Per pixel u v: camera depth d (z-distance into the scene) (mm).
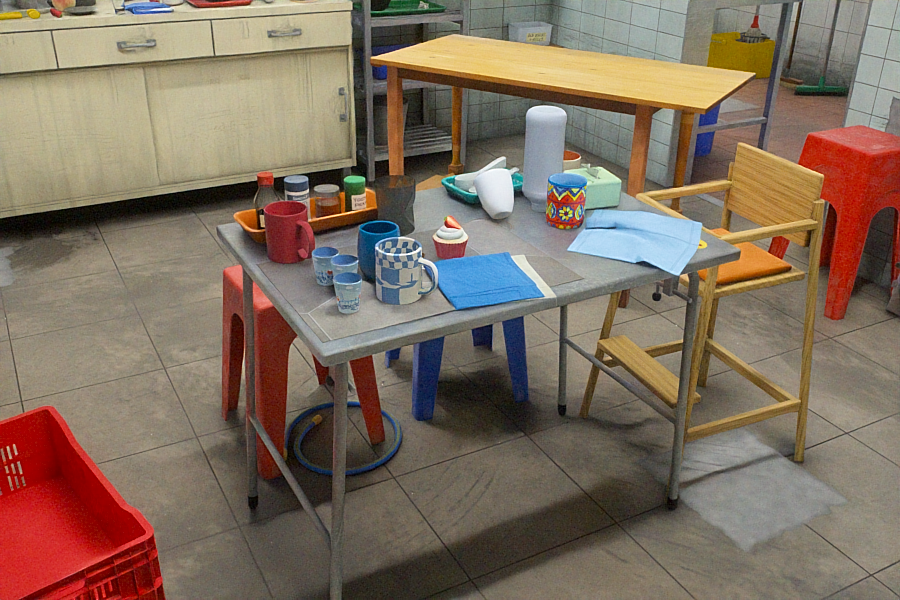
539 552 2006
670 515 2127
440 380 2654
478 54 3234
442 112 4712
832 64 6005
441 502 2155
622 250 1743
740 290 2034
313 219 1761
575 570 1958
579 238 1790
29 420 2096
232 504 2136
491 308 1516
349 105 3956
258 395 2154
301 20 3660
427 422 2457
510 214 1876
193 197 4009
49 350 2772
